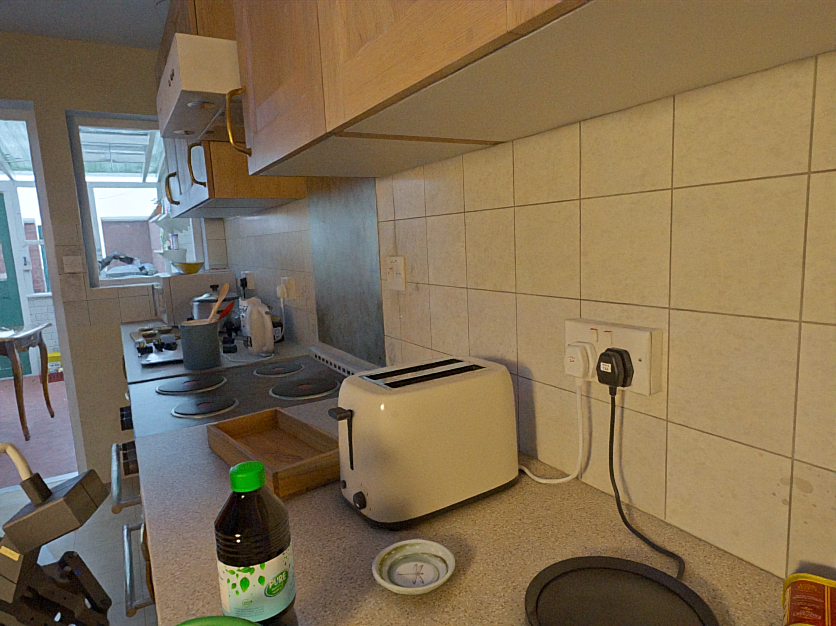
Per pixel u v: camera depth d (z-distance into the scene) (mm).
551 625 517
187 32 1671
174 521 780
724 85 591
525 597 549
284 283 2098
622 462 775
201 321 1822
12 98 2663
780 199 555
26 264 5637
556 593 562
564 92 604
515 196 910
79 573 404
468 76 525
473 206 1017
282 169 1117
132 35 2738
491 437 788
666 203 668
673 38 447
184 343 1729
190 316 2697
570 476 803
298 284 2047
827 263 525
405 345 1329
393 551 648
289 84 892
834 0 386
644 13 392
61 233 2820
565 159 804
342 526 744
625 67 521
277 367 1719
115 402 3027
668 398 697
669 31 430
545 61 491
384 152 960
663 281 684
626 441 764
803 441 563
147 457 1026
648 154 682
